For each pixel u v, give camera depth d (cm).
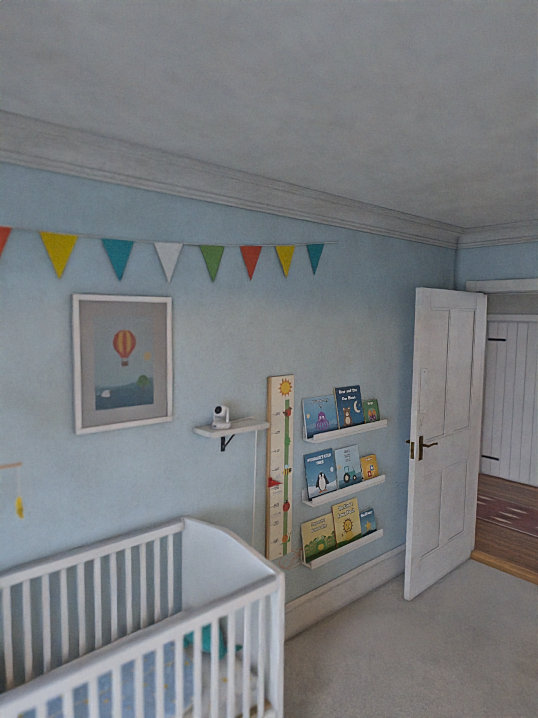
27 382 178.4
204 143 182.0
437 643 274.9
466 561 367.8
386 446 329.4
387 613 302.2
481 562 366.2
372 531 317.6
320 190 248.2
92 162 185.4
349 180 229.3
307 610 286.0
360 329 301.8
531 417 529.5
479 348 356.5
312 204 261.7
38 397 181.3
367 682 245.0
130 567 206.0
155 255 207.8
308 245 265.8
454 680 247.1
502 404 552.2
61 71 129.0
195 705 154.9
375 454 321.9
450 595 322.6
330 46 115.5
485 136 171.6
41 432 182.9
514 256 337.9
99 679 174.0
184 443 224.5
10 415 175.5
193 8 101.8
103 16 104.9
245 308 241.7
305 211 261.0
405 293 330.3
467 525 365.0
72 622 196.3
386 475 331.9
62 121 162.7
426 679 247.5
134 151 187.1
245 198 234.2
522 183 230.9
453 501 347.9
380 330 315.2
